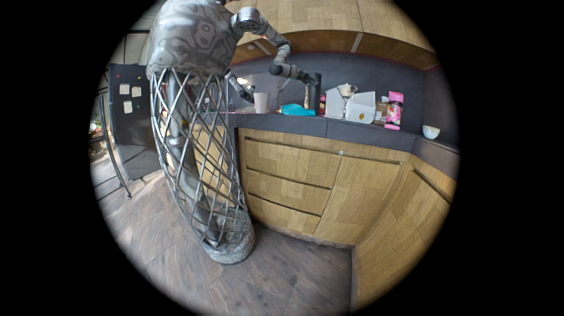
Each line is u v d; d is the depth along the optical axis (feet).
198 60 0.754
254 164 2.155
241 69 3.667
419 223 0.512
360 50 1.961
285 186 2.002
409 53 1.109
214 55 0.884
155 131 0.778
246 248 1.706
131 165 2.916
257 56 3.248
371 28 1.115
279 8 1.648
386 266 0.622
